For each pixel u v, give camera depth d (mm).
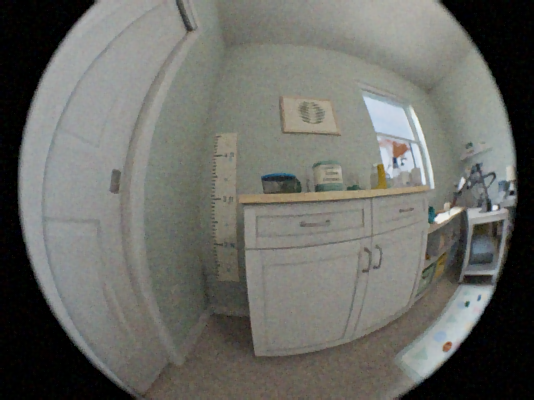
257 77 1121
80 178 164
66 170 108
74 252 101
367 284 426
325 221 482
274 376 256
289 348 380
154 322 273
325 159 989
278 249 461
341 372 200
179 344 329
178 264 590
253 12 778
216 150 990
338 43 1097
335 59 1198
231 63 1168
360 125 1040
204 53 774
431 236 608
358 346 341
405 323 316
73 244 106
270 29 1020
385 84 1161
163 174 556
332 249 458
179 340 348
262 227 481
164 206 554
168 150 587
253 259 456
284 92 1087
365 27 723
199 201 937
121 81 250
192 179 847
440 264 471
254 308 421
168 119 557
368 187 954
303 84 1106
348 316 407
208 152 1001
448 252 479
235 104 1068
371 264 441
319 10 689
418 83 1159
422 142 1079
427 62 658
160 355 199
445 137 1077
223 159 979
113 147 296
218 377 216
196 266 775
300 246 462
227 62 1174
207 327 612
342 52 1224
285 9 738
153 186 485
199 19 513
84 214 172
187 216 760
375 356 210
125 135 347
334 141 1012
